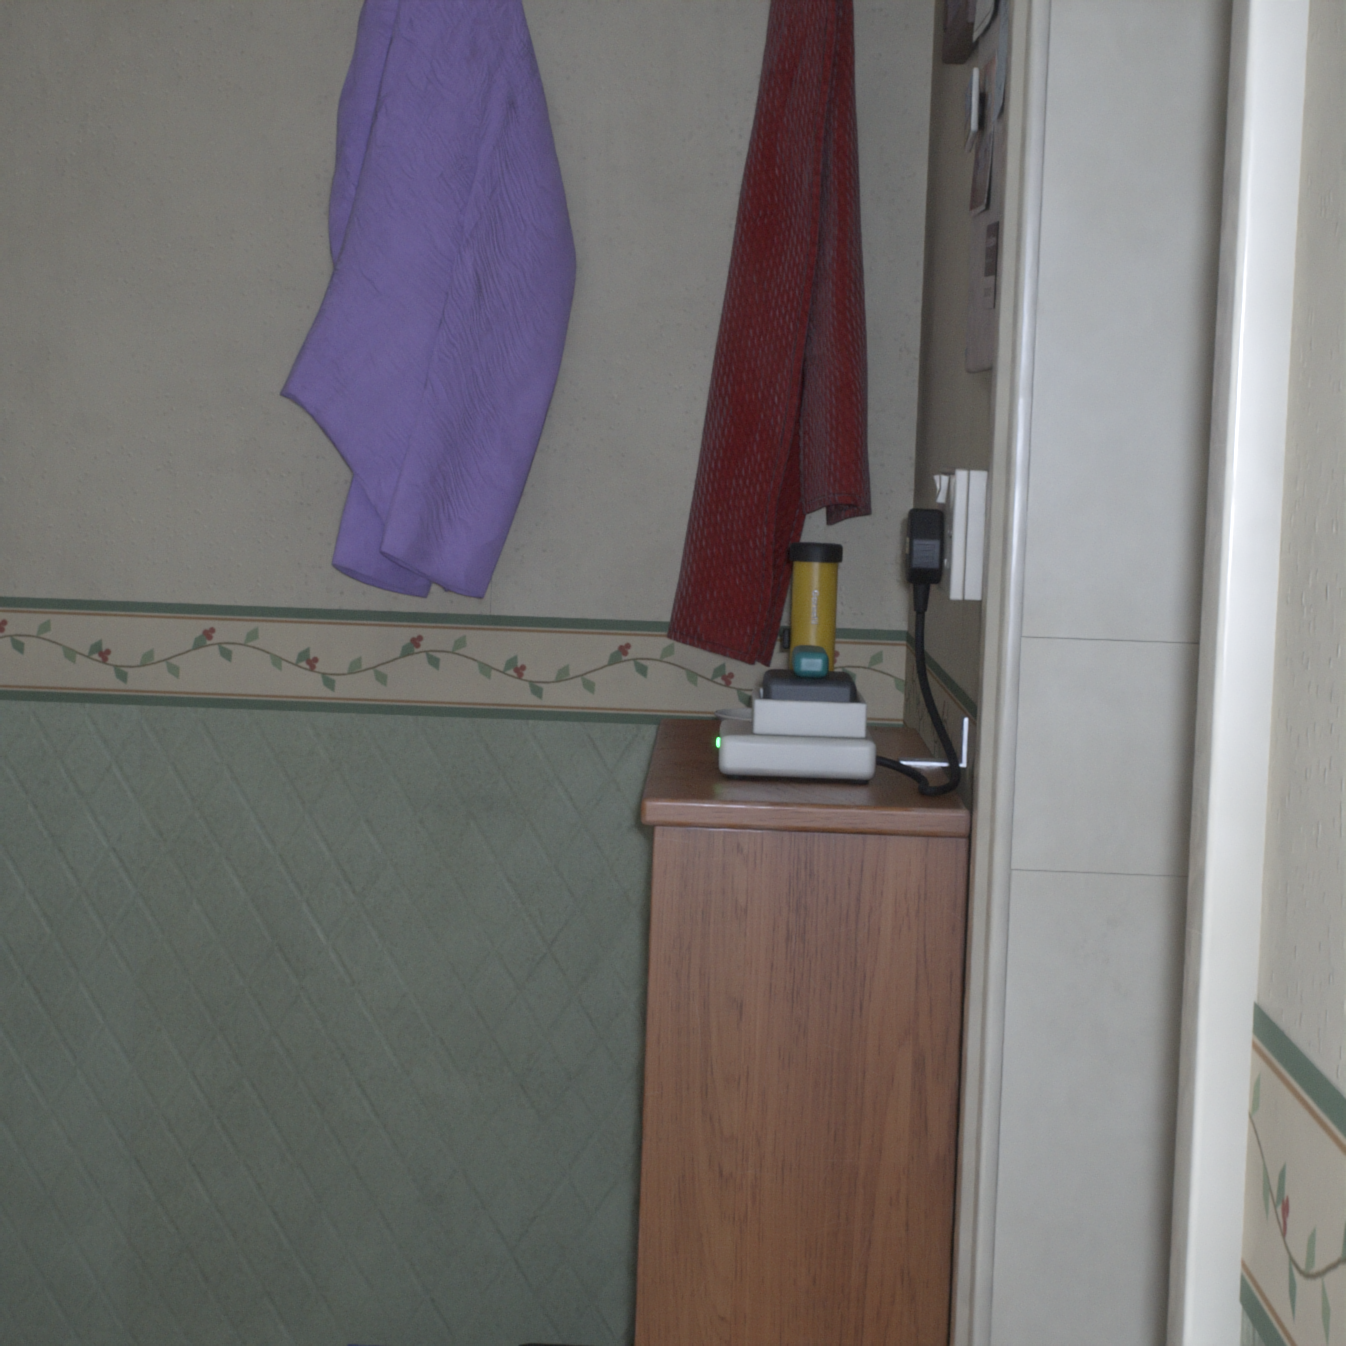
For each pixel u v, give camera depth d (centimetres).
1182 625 185.1
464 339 281.0
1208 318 183.7
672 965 196.6
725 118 293.3
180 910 300.0
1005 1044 187.2
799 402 288.5
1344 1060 87.3
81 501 297.2
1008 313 186.3
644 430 295.7
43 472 297.1
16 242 295.5
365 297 279.3
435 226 280.6
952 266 254.8
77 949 300.5
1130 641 185.3
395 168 280.2
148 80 294.1
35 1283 303.1
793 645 239.6
